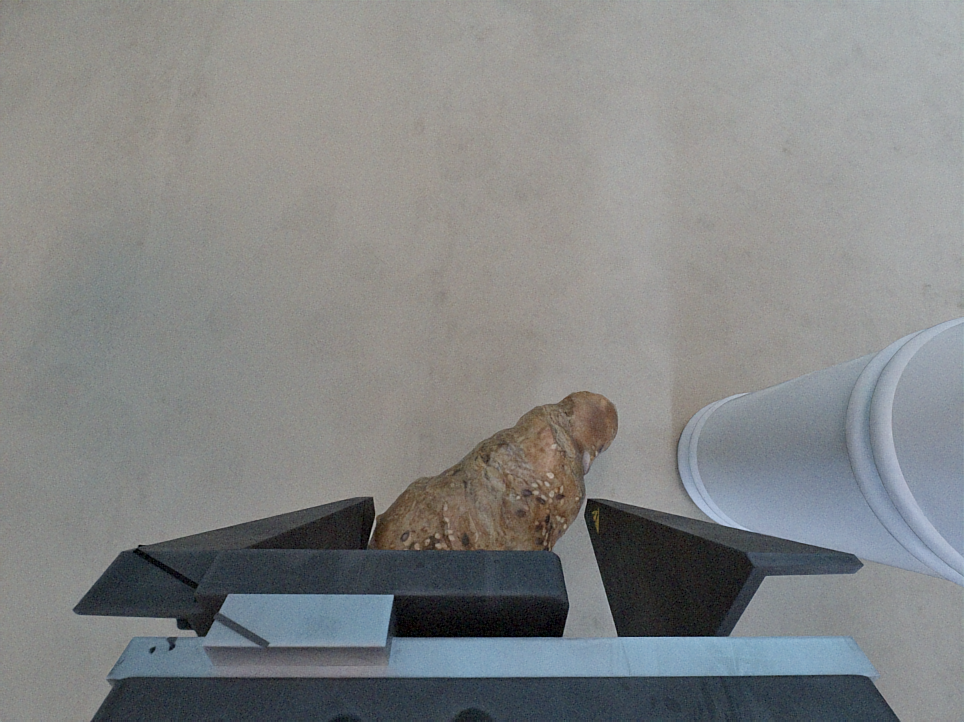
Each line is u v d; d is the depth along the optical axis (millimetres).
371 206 270
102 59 324
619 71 282
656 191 257
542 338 238
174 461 236
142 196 286
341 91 296
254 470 231
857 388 105
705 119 267
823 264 237
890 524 96
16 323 268
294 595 56
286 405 239
